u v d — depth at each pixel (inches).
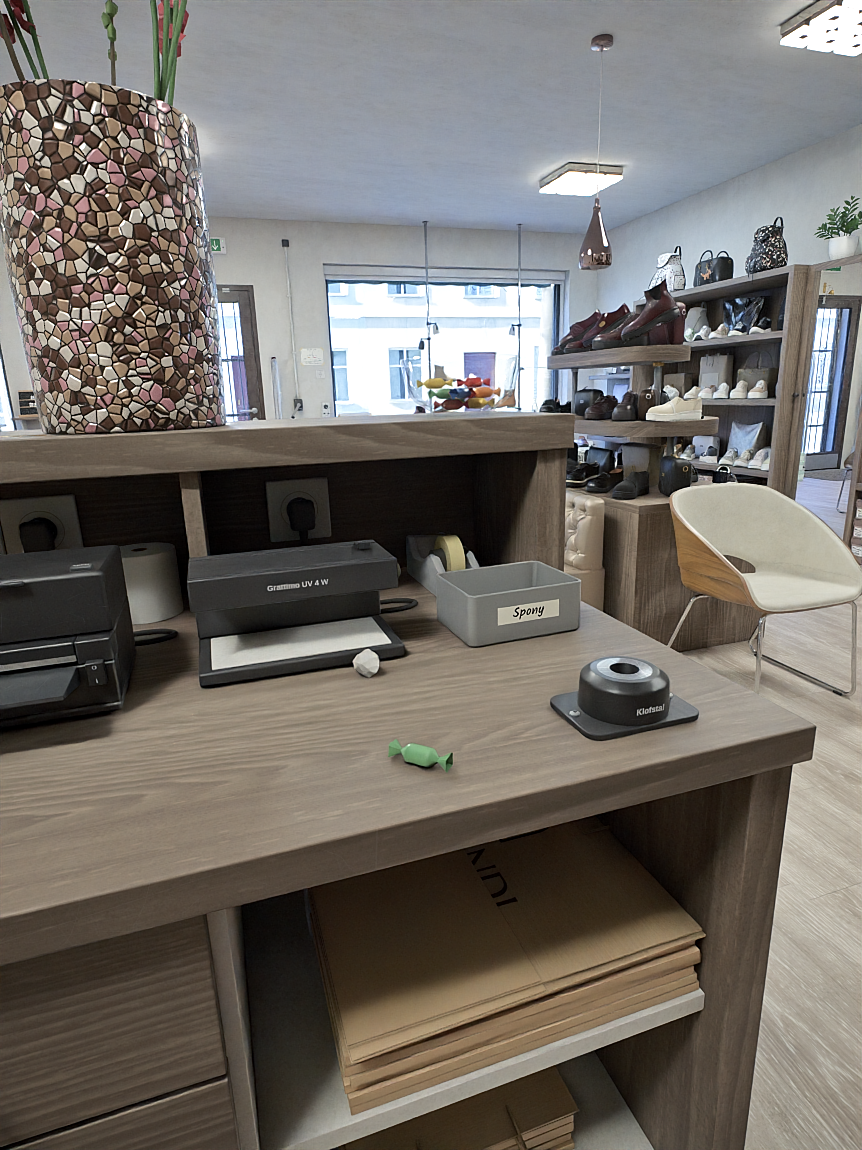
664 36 119.75
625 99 145.49
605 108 149.84
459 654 25.51
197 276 26.46
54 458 24.19
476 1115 27.28
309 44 118.52
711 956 22.83
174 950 15.22
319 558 25.06
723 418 216.94
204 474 33.94
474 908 24.14
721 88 141.61
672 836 24.18
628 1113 29.22
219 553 35.13
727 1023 22.51
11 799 17.05
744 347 205.31
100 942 14.60
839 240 157.99
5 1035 14.41
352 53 122.13
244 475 34.58
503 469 34.53
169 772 18.05
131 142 23.70
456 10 109.46
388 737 19.51
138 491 33.14
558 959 21.93
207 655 24.55
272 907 27.95
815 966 52.79
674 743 18.68
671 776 18.03
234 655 24.34
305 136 160.28
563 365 135.69
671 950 22.78
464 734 19.54
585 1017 21.97
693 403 111.83
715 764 18.46
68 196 23.32
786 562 105.06
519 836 28.03
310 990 23.99
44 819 16.18
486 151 174.27
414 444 28.38
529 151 175.30
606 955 22.02
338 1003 20.55
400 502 37.64
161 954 15.14
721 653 114.61
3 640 20.34
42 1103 15.08
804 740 19.39
